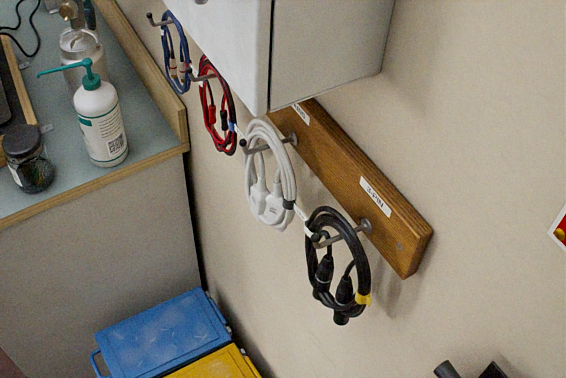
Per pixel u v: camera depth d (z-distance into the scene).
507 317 0.466
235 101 0.827
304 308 0.918
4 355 1.646
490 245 0.453
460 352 0.554
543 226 0.392
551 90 0.341
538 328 0.435
